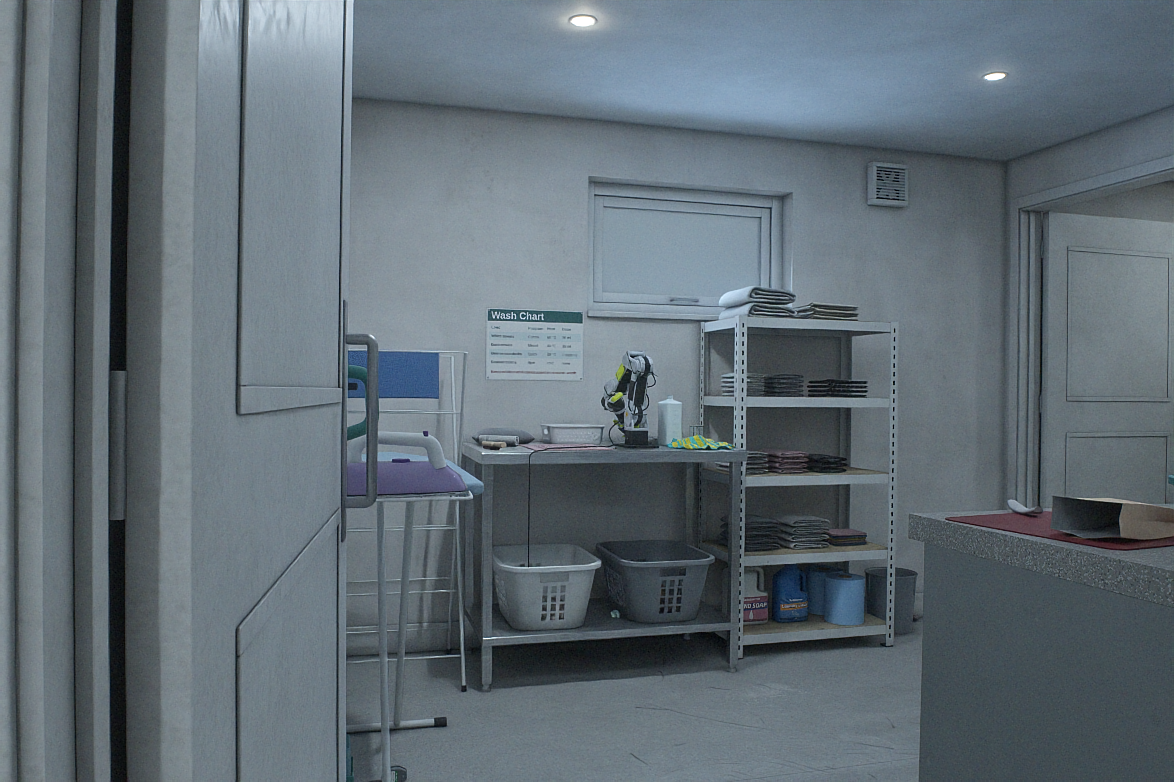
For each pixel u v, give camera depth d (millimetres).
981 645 1243
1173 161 3518
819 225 4180
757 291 3700
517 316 3794
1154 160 3605
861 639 3937
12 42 393
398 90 3516
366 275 3628
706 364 4008
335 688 1308
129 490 532
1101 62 3091
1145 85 3307
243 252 658
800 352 4158
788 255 4180
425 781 2456
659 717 2971
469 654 3663
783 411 4137
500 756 2636
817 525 3821
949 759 1304
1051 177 4169
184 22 535
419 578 3513
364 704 3057
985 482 4444
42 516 407
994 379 4454
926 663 1362
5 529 394
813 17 2780
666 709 3046
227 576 632
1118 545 1103
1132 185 3789
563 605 3521
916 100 3553
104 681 476
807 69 3235
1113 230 4459
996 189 4450
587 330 3881
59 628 431
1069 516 1212
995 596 1218
